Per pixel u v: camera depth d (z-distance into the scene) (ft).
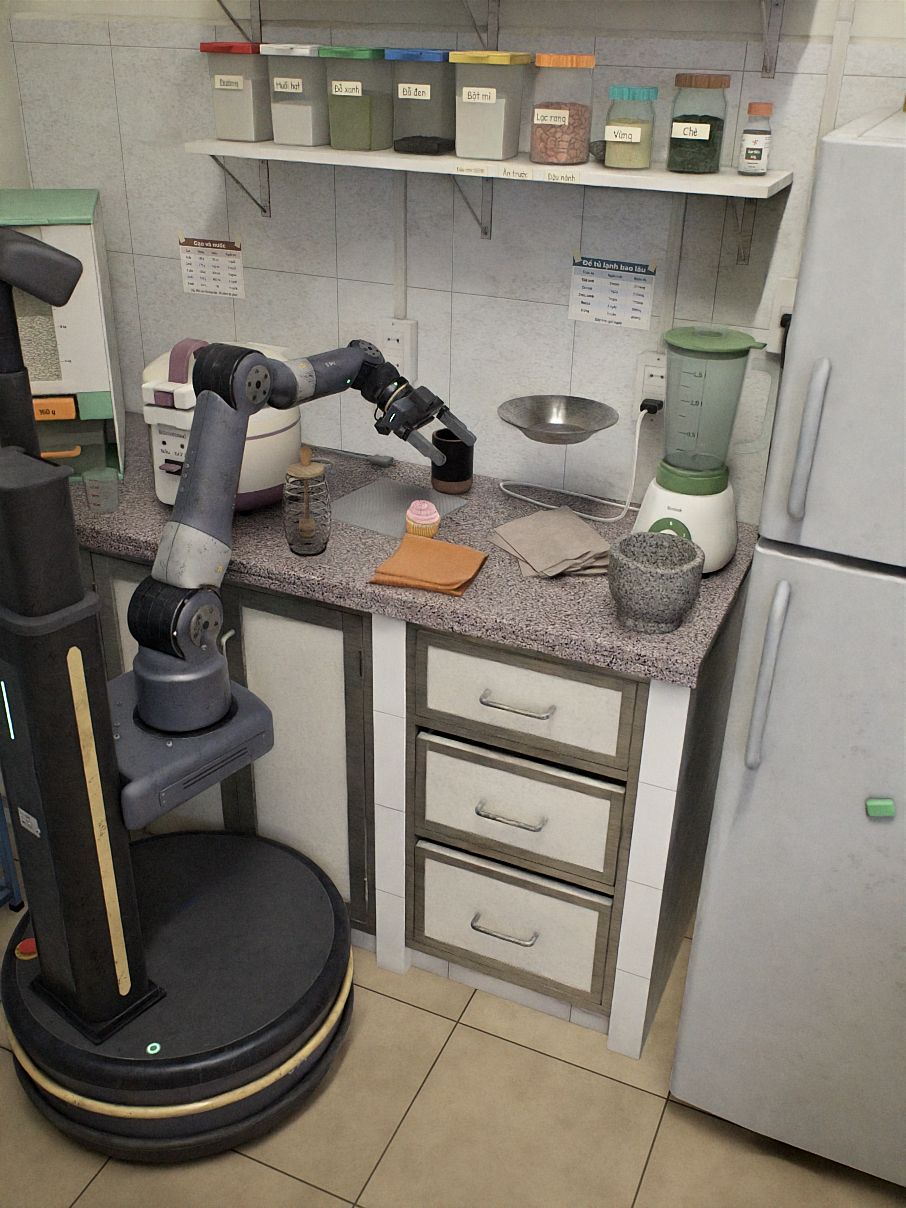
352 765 6.611
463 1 5.870
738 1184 5.950
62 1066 5.579
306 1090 6.064
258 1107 5.898
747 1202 5.860
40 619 4.659
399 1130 6.189
